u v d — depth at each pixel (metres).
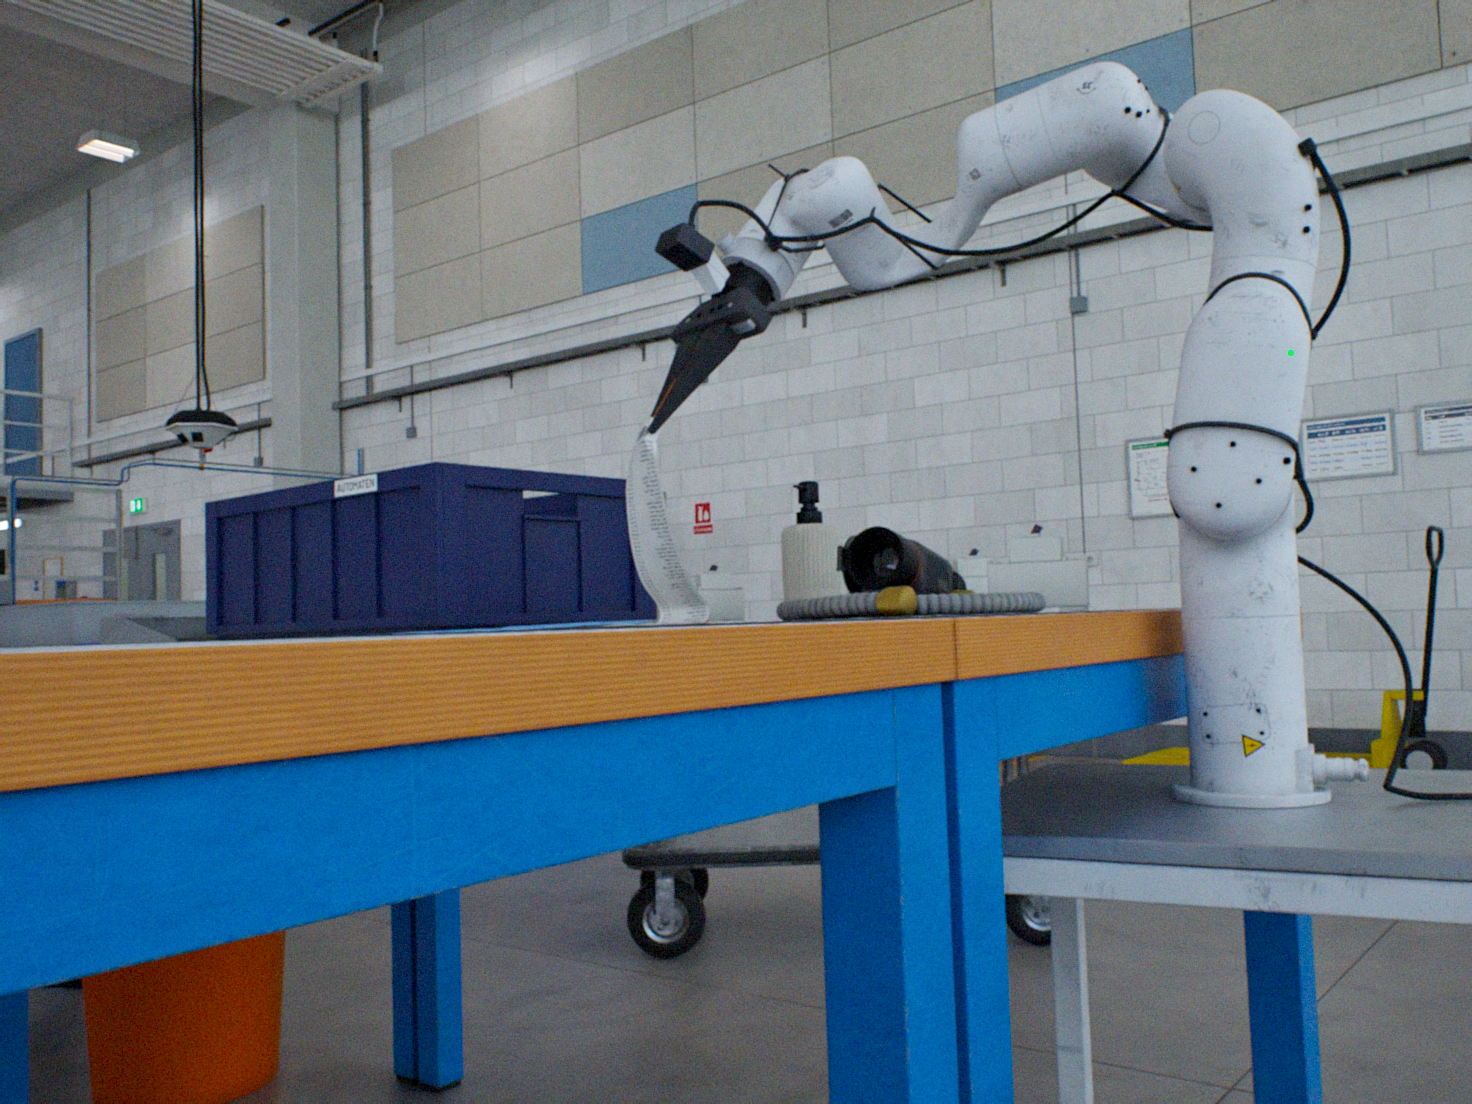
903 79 8.205
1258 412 0.977
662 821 0.592
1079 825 0.966
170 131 14.188
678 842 3.233
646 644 0.580
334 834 0.454
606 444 9.833
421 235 11.280
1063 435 7.493
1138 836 0.910
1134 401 7.231
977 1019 0.818
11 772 0.364
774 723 0.666
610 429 9.810
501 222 10.615
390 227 11.623
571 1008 2.820
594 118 9.960
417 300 11.291
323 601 1.775
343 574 1.744
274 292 11.908
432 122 11.281
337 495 1.743
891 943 0.759
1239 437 0.980
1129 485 7.224
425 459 11.216
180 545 13.807
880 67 8.317
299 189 11.766
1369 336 6.475
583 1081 2.364
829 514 8.517
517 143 10.516
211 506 1.972
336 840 0.454
